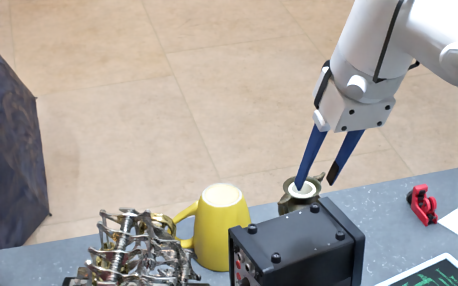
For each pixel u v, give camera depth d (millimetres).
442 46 765
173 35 3647
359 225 1336
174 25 3728
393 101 885
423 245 1292
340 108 871
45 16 3843
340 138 2965
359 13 806
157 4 3916
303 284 1102
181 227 1340
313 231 1122
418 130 2999
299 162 2850
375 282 1227
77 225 2592
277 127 3030
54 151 2929
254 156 2884
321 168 2819
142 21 3769
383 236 1312
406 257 1270
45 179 2651
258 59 3453
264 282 1060
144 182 2772
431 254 1274
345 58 840
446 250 1280
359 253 1116
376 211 1364
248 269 1095
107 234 1035
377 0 779
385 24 788
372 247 1291
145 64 3436
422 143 2931
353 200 1389
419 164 2827
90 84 3311
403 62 824
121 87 3286
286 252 1088
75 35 3671
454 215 1347
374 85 840
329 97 888
